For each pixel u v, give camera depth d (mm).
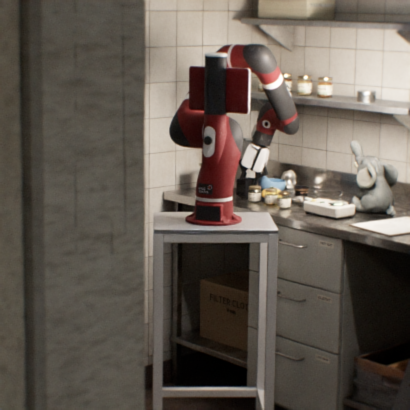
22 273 397
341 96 4842
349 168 4920
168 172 4927
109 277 413
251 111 5208
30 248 394
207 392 4429
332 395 4296
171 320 5067
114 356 420
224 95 4059
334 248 4202
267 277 4054
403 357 4440
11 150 387
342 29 4860
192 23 4893
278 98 4498
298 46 5066
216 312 4959
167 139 4895
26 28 380
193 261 5104
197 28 4916
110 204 408
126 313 421
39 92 382
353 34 4817
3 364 397
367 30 4757
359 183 4470
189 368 5182
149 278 4944
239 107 4053
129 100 407
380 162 4488
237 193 4811
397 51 4650
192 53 4918
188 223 4106
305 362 4385
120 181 410
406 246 3937
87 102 395
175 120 4227
